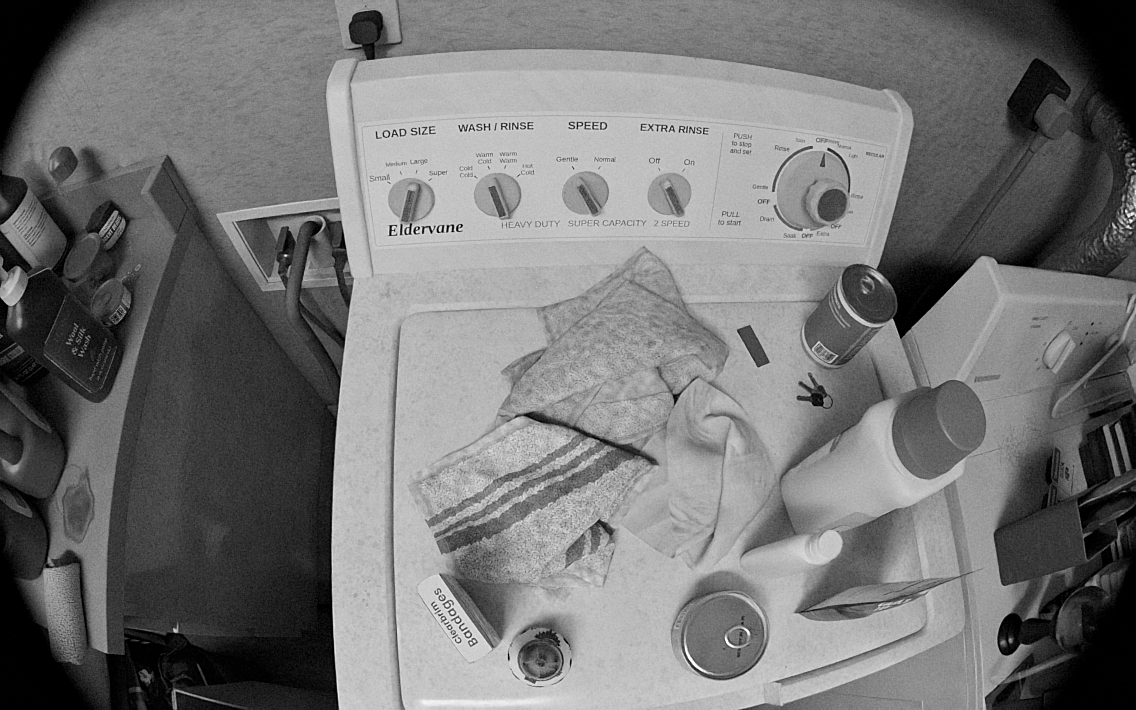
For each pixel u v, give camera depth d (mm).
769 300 633
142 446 549
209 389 759
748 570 461
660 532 484
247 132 587
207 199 675
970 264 1009
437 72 477
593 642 432
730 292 625
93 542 412
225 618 682
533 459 491
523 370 537
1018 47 483
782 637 438
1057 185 742
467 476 488
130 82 452
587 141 537
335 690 1086
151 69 450
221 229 739
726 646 404
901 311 1188
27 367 454
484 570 441
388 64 482
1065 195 767
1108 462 479
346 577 441
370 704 384
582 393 520
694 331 523
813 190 549
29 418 391
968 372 521
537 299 600
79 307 433
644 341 508
